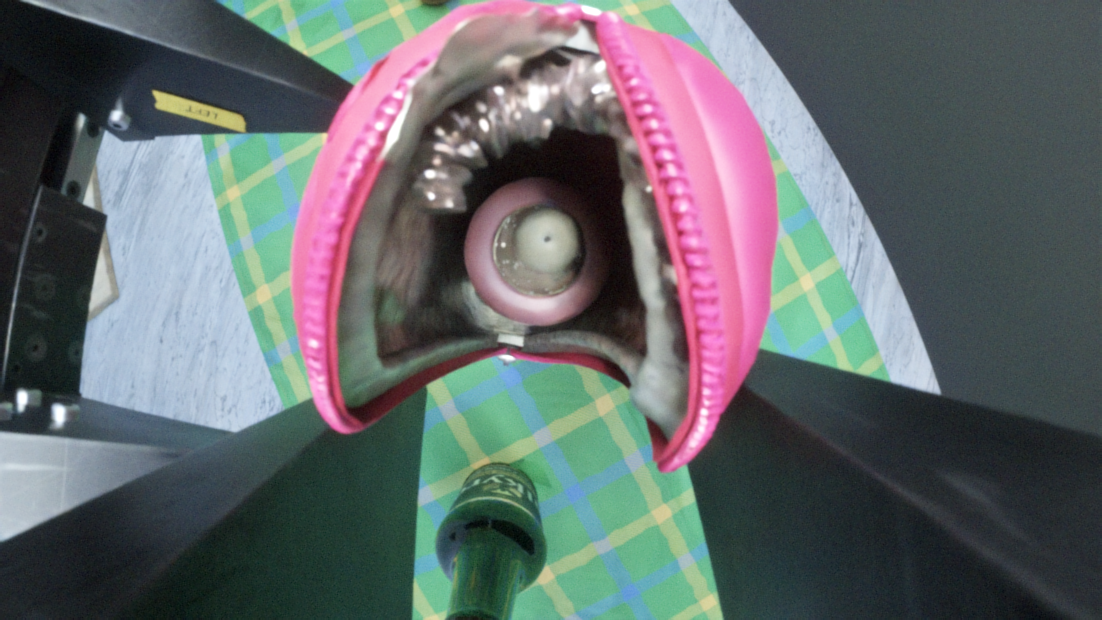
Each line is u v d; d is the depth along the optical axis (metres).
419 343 0.079
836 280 0.409
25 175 0.070
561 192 0.104
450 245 0.124
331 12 0.406
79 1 0.051
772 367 0.061
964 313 0.342
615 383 0.383
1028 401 0.293
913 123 0.313
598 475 0.373
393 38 0.406
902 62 0.291
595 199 0.131
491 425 0.371
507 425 0.372
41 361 0.079
